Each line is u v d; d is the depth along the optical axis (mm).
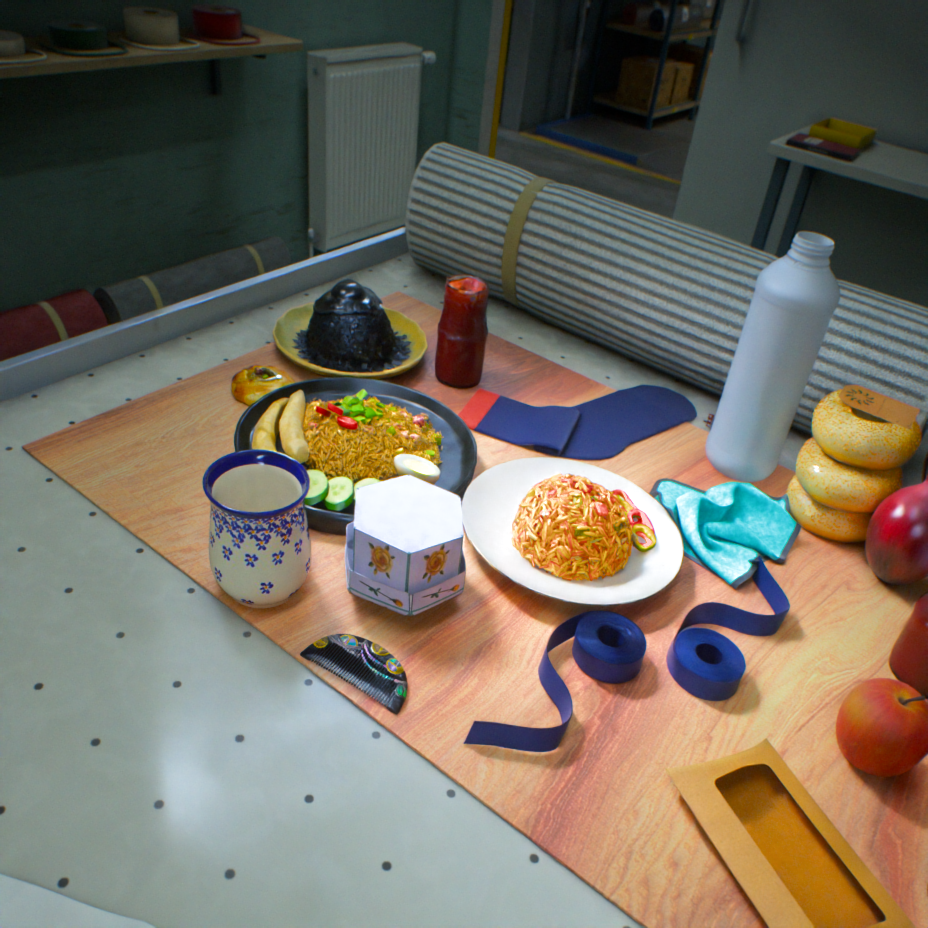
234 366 986
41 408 878
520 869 535
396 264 1296
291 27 2903
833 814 591
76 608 665
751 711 658
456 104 3736
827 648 724
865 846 574
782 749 632
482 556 729
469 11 3511
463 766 587
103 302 2577
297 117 3087
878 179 2399
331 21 3033
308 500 760
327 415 810
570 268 1088
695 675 653
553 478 776
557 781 586
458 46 3610
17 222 2412
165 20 2319
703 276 1000
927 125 2647
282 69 2944
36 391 902
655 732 630
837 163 2447
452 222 1174
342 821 547
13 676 607
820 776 616
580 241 1073
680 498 822
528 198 1113
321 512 749
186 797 547
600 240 1060
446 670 654
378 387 944
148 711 596
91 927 474
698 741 628
